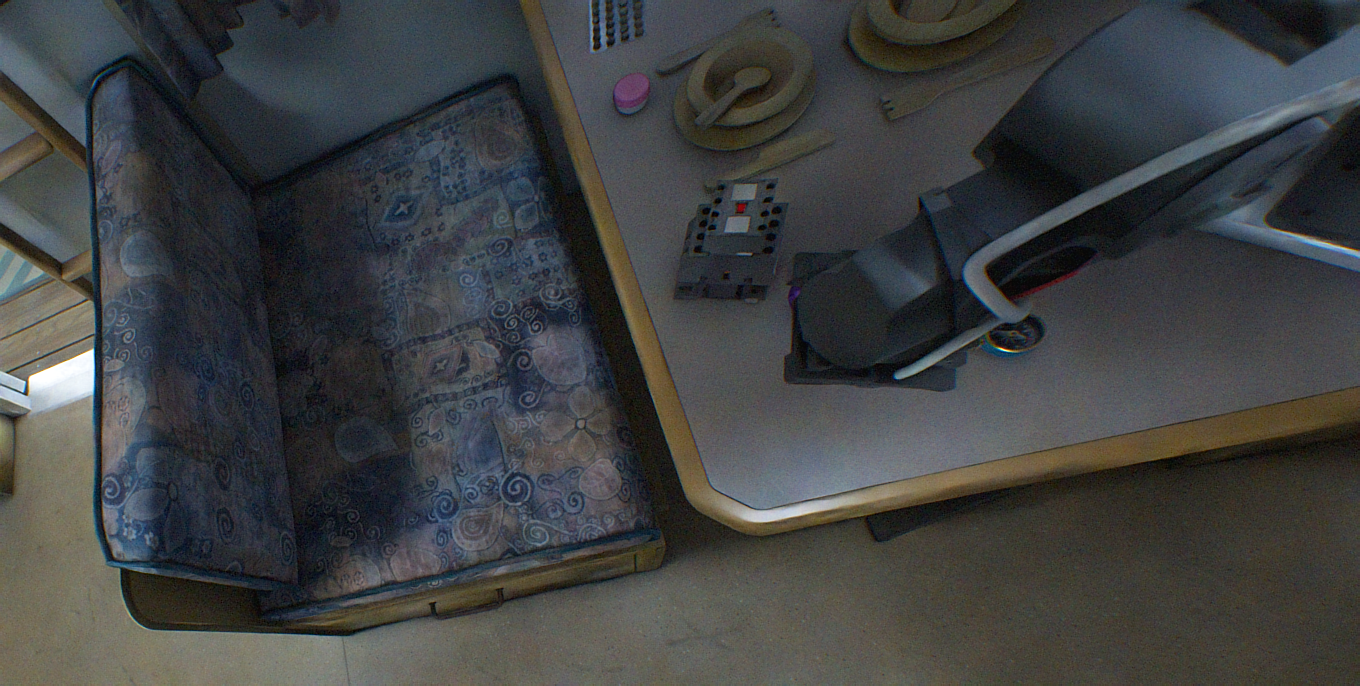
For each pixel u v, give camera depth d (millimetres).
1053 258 310
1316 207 492
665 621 1224
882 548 1121
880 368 435
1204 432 504
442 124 1191
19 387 2112
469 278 1080
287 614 1084
